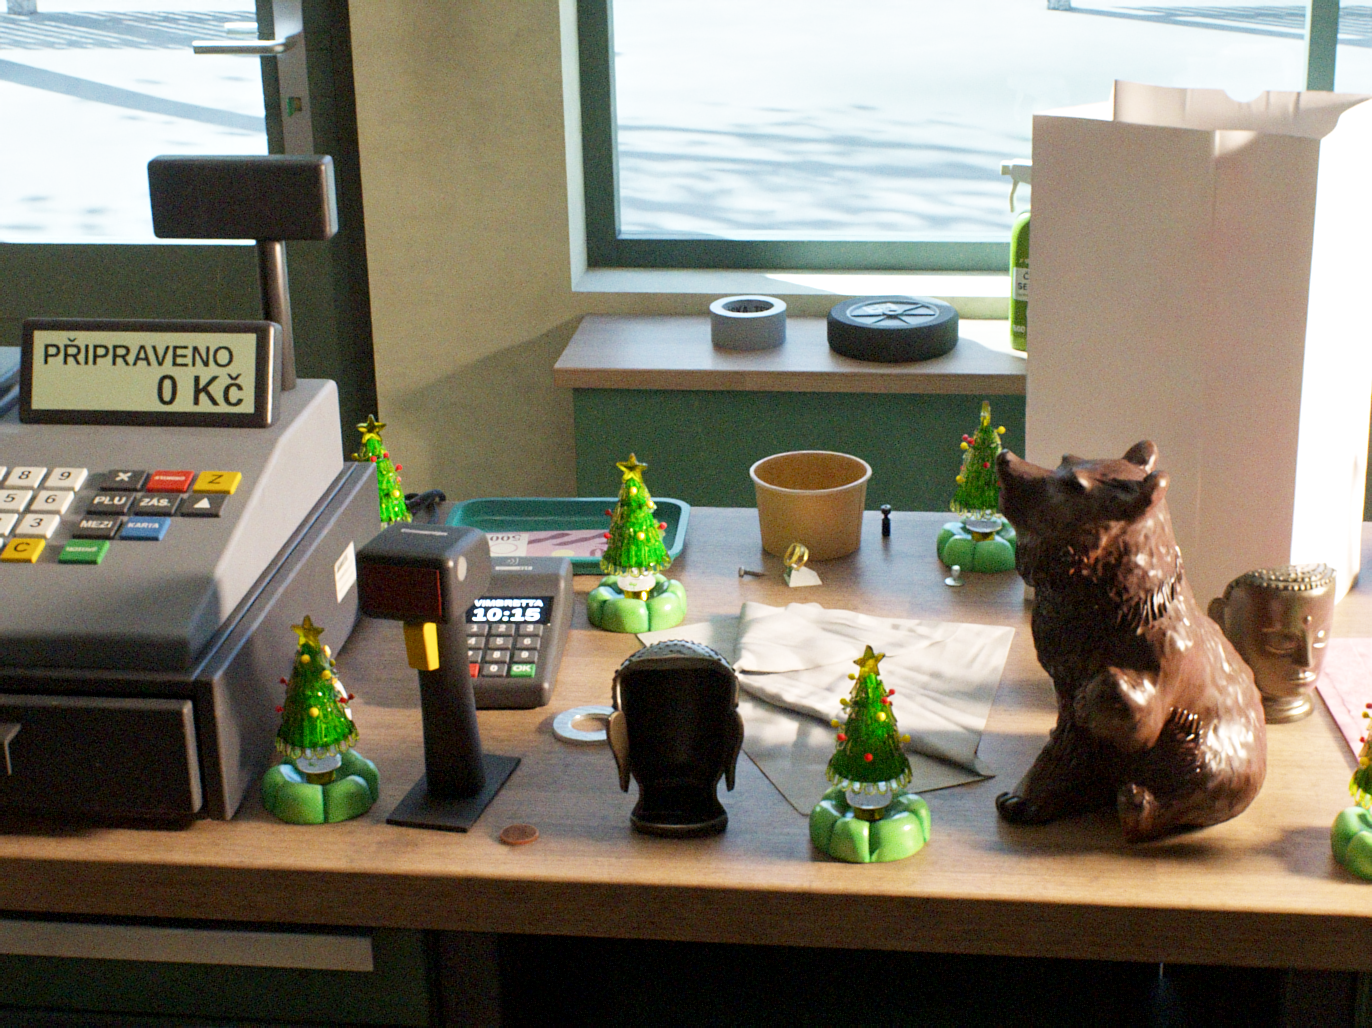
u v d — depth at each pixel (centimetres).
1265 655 167.0
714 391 337.2
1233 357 177.0
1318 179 170.1
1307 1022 155.5
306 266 370.8
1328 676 176.1
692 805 159.2
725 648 184.2
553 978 204.5
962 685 177.0
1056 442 186.1
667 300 358.7
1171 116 187.5
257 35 359.5
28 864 157.6
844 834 153.0
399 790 164.2
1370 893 148.2
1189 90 185.9
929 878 151.3
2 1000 165.8
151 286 375.3
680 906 152.3
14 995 165.5
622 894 152.5
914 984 194.3
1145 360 180.3
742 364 334.7
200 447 175.1
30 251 375.9
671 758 160.7
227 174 179.9
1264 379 176.3
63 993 164.9
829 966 194.5
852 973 194.5
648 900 152.4
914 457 336.7
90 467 173.7
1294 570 166.0
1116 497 148.5
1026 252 331.8
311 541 177.3
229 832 159.3
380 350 367.3
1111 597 149.3
